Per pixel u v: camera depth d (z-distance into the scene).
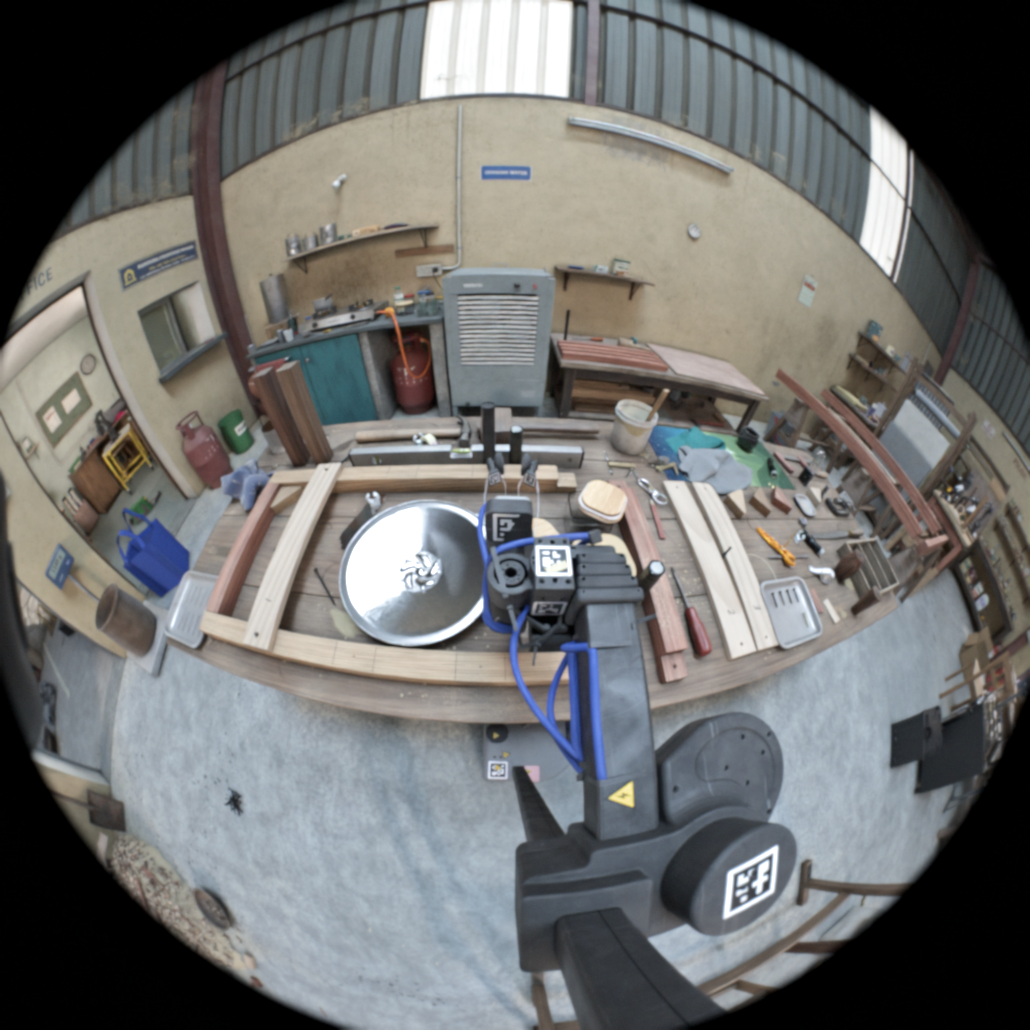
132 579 1.057
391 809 0.709
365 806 0.697
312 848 0.509
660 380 1.812
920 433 1.020
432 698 0.408
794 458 0.882
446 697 0.411
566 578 0.246
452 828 0.688
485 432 0.628
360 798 0.715
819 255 1.102
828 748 0.688
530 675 0.402
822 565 0.574
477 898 0.484
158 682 0.728
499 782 0.824
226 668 0.371
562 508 0.670
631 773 0.149
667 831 0.110
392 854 0.578
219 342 1.551
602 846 0.109
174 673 0.805
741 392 1.754
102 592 0.617
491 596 0.284
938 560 1.066
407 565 0.543
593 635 0.221
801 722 0.832
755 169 0.745
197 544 1.354
